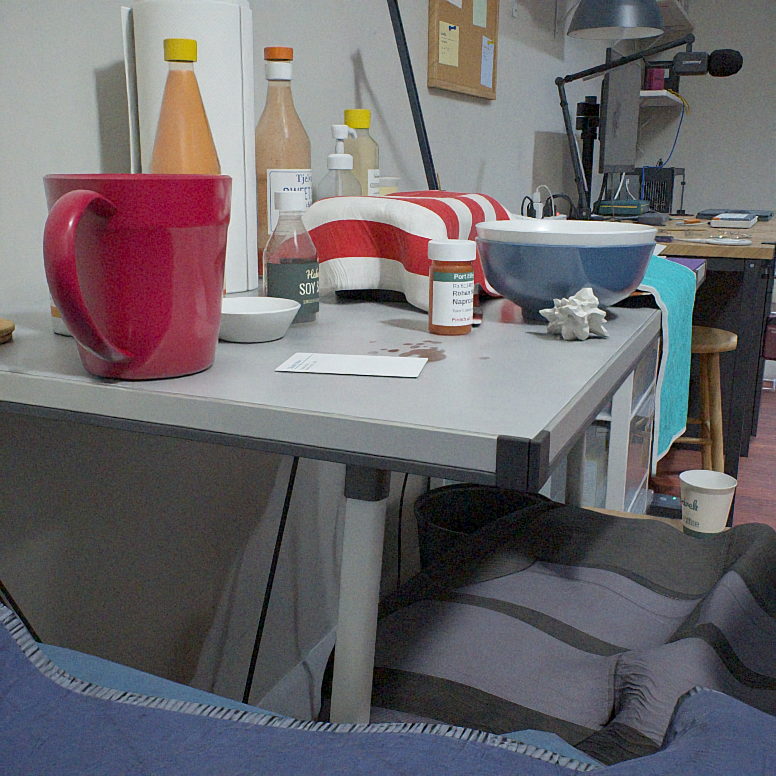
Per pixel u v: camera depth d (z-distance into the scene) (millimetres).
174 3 825
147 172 883
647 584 995
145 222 507
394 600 977
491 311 807
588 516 1168
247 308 706
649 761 347
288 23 1251
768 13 3665
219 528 1223
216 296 557
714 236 2184
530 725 759
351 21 1422
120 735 464
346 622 576
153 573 1098
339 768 441
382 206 813
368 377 557
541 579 1003
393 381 548
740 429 2037
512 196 2343
